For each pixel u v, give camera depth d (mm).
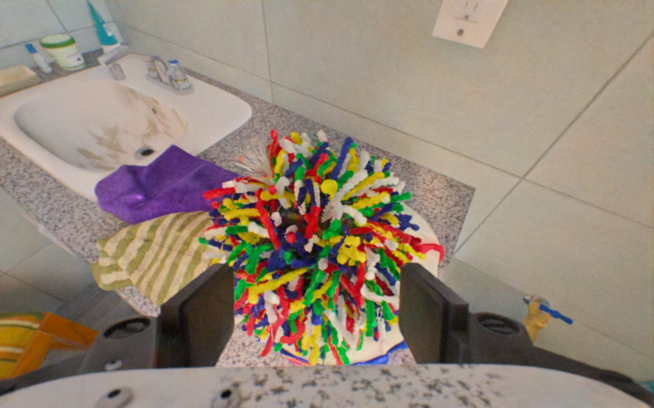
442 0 379
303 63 573
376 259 140
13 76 701
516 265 614
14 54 713
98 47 855
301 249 128
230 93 725
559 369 58
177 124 673
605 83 345
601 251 487
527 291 648
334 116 621
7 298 955
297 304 130
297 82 615
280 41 568
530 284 628
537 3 331
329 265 139
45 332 705
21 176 488
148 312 350
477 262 676
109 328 63
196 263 348
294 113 680
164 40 785
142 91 677
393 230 152
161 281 347
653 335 540
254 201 164
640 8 292
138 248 370
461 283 765
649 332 541
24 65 737
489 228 588
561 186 452
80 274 1145
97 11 815
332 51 519
